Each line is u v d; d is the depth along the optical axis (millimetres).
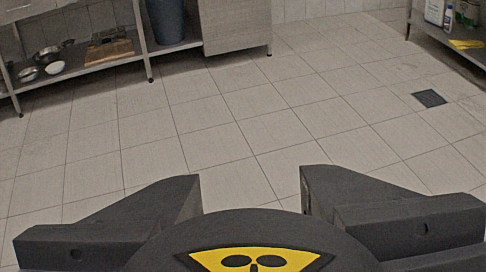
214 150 2095
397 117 2210
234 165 1987
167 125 2316
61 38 2931
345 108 2317
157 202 127
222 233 56
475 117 2148
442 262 68
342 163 1934
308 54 2929
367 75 2619
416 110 2249
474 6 2624
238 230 56
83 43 2967
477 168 1801
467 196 84
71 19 2876
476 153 1892
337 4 3530
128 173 1995
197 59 3001
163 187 145
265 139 2137
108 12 2952
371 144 2031
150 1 2686
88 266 80
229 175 1931
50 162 2116
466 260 67
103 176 1989
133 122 2373
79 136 2304
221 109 2406
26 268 80
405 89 2446
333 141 2077
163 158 2073
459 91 2392
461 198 84
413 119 2179
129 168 2027
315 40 3129
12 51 2829
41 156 2170
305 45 3061
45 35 2867
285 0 3364
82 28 2949
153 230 85
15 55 2857
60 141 2278
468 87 2426
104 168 2040
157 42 2735
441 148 1954
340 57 2858
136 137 2245
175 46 2689
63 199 1863
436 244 78
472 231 78
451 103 2284
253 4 2651
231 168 1971
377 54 2871
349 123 2194
